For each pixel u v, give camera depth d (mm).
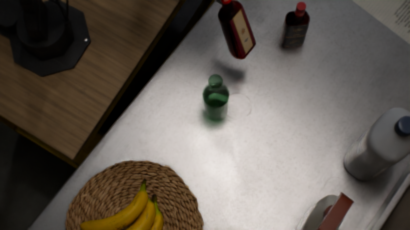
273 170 1253
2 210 2111
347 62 1319
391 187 1241
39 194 2126
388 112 1048
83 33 1493
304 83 1306
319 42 1333
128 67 1476
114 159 1263
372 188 1241
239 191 1242
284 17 1350
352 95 1298
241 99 1297
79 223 1222
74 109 1447
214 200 1237
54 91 1461
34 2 1320
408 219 1011
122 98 1959
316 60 1321
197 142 1272
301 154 1262
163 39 2016
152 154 1265
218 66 1319
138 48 1490
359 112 1287
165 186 1241
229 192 1241
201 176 1251
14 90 1462
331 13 1352
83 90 1461
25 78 1471
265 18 1350
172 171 1249
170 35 2020
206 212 1230
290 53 1326
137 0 1527
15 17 1458
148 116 1289
